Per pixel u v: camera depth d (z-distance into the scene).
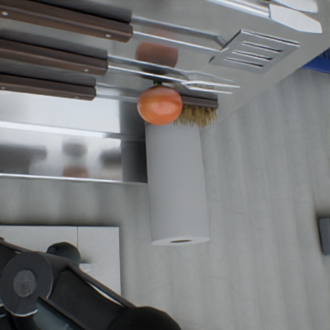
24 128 0.833
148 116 0.666
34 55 0.578
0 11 0.485
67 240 0.838
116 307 0.132
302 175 1.204
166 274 0.934
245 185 1.119
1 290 0.139
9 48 0.562
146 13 0.536
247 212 1.090
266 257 1.071
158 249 0.942
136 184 0.916
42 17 0.499
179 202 0.799
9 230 0.796
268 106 1.230
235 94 0.768
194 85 0.725
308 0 0.533
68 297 0.134
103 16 0.536
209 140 1.090
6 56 0.572
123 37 0.546
